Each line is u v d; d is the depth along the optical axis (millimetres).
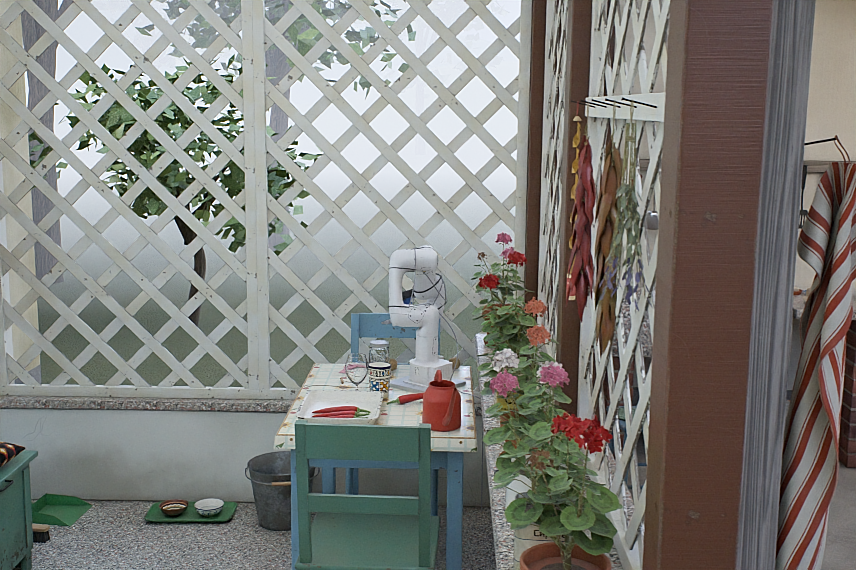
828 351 2258
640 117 1990
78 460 4570
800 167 2253
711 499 1557
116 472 4576
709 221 1488
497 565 2223
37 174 4417
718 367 1523
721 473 1550
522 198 4377
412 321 3675
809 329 2358
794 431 2380
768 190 2262
